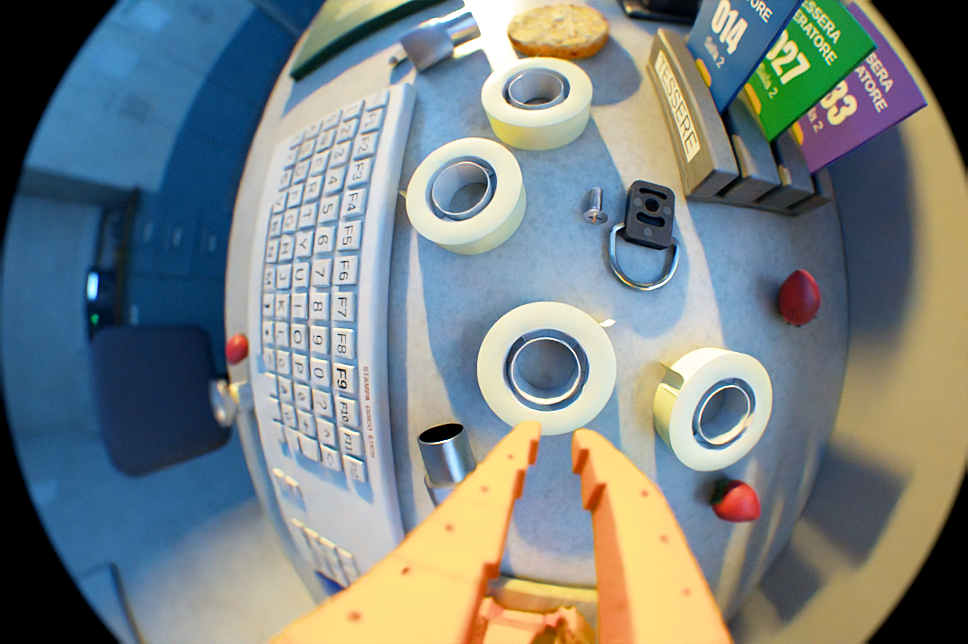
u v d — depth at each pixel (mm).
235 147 1033
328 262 118
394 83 130
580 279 106
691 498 92
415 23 127
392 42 132
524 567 115
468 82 117
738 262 87
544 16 92
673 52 61
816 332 73
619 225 97
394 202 121
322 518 137
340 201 119
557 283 109
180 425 340
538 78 92
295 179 128
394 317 129
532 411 94
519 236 112
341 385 116
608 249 100
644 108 94
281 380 132
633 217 93
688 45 59
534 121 90
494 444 118
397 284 129
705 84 60
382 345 122
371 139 111
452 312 121
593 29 85
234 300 181
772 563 69
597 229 104
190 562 202
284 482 144
